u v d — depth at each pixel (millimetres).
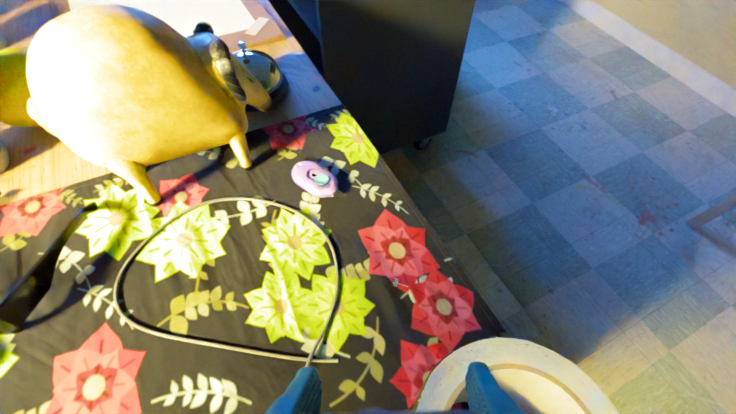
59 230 338
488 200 1348
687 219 1347
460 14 1020
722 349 1082
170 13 541
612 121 1635
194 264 326
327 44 895
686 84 1815
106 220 347
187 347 287
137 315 299
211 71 300
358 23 894
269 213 361
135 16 262
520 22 2074
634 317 1124
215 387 272
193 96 295
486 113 1620
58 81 248
